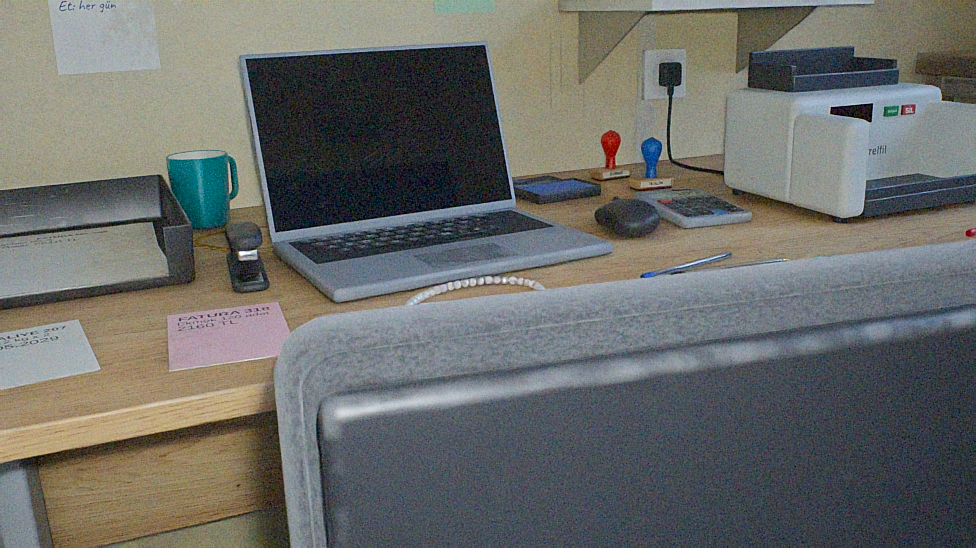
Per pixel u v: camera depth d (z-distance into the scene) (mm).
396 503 380
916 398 440
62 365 772
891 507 462
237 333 836
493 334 400
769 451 426
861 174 1134
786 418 422
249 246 949
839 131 1125
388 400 365
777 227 1152
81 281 989
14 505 1043
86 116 1249
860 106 1230
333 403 361
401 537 386
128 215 1270
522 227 1123
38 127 1229
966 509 478
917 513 468
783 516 443
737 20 1633
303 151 1111
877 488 454
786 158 1218
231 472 1288
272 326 851
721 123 1674
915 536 474
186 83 1291
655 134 1623
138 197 1270
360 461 368
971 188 1220
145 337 835
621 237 1127
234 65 1311
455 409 372
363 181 1141
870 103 1236
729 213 1177
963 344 436
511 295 413
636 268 999
